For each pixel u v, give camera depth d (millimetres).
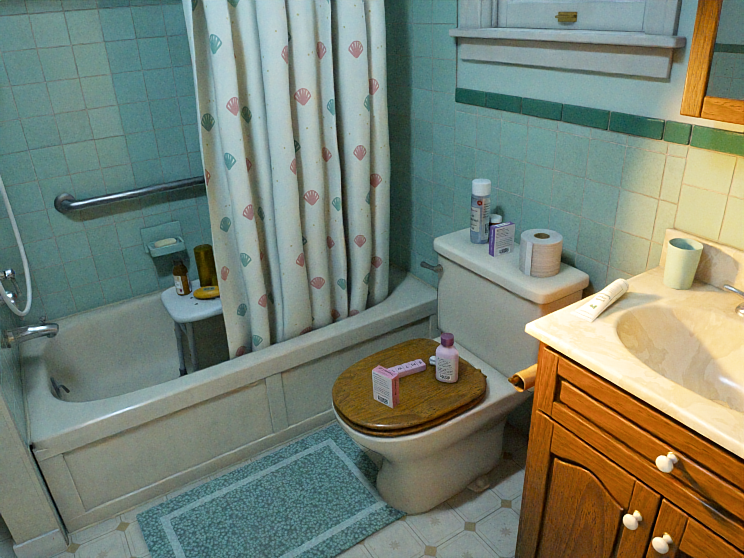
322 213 1848
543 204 1671
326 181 1858
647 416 965
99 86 1985
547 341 1120
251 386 1907
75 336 2156
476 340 1787
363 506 1770
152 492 1829
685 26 1182
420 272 2353
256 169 1731
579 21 1466
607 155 1434
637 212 1404
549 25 1551
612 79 1370
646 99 1308
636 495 1033
